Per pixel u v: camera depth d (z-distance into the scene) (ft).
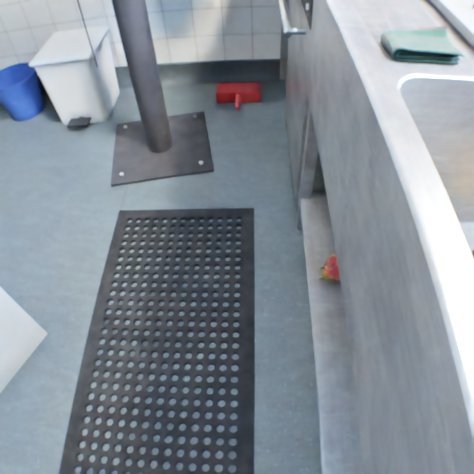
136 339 3.947
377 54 1.546
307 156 3.737
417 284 0.964
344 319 3.318
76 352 3.914
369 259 1.473
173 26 6.264
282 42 6.389
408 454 0.998
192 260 4.533
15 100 6.259
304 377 3.654
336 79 1.970
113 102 6.688
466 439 0.672
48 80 5.708
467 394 0.695
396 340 1.159
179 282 4.356
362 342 1.552
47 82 5.739
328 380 2.995
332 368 3.054
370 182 1.446
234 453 3.250
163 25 6.249
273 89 6.787
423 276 0.927
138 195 5.294
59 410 3.530
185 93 6.849
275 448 3.258
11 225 5.088
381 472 1.212
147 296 4.262
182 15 6.106
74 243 4.830
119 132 6.164
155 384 3.643
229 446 3.256
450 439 0.736
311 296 3.479
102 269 4.561
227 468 3.138
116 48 6.588
